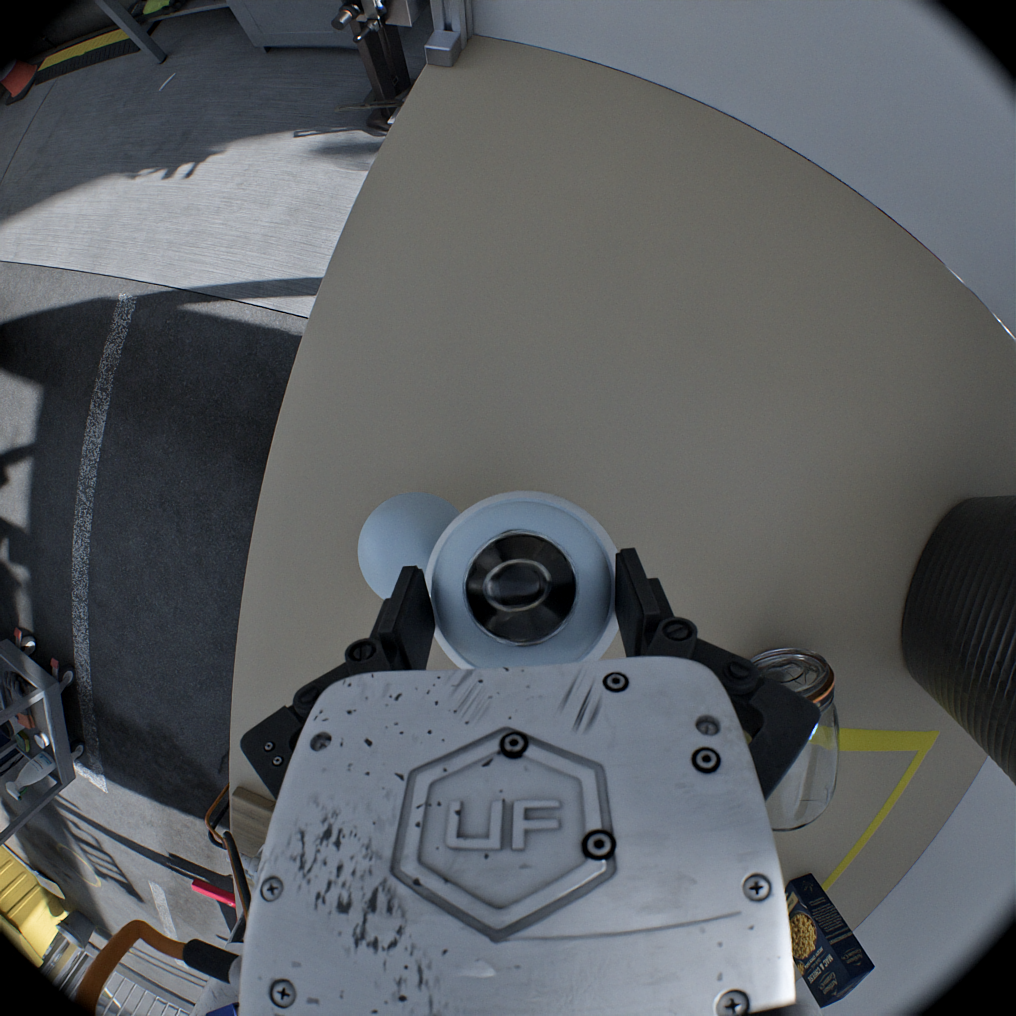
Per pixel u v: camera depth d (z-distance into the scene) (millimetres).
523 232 334
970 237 269
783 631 385
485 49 304
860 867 458
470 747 81
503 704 89
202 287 1048
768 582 377
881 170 276
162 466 1112
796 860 439
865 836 443
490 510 170
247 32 791
